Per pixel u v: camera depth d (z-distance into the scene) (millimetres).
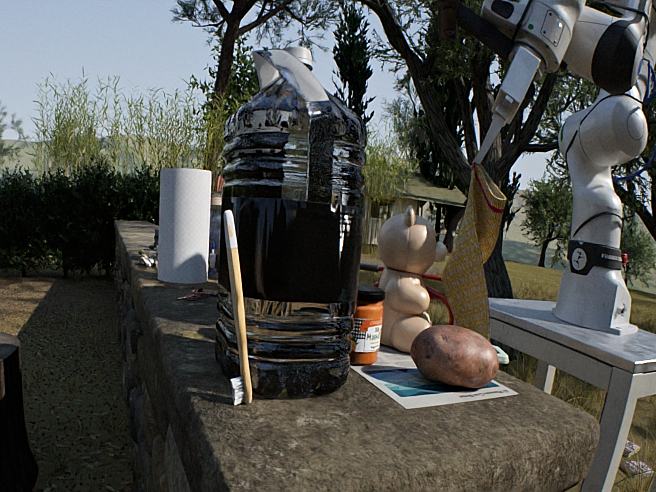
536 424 325
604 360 451
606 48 350
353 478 269
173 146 12036
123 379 2193
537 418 336
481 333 489
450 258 540
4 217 5656
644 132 442
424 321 519
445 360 402
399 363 497
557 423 322
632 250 22982
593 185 576
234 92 17508
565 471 314
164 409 651
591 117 535
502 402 378
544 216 20505
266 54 376
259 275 370
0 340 1477
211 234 1169
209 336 589
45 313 3923
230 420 351
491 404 375
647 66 456
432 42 3584
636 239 22967
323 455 299
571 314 618
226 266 414
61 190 5574
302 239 360
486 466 284
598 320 570
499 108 444
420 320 521
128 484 1524
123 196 5692
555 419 330
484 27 441
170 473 523
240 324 361
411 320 525
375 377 450
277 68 364
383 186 13740
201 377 441
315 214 356
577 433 310
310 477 272
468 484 280
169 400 465
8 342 1461
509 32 426
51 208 5727
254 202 364
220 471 285
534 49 400
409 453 296
